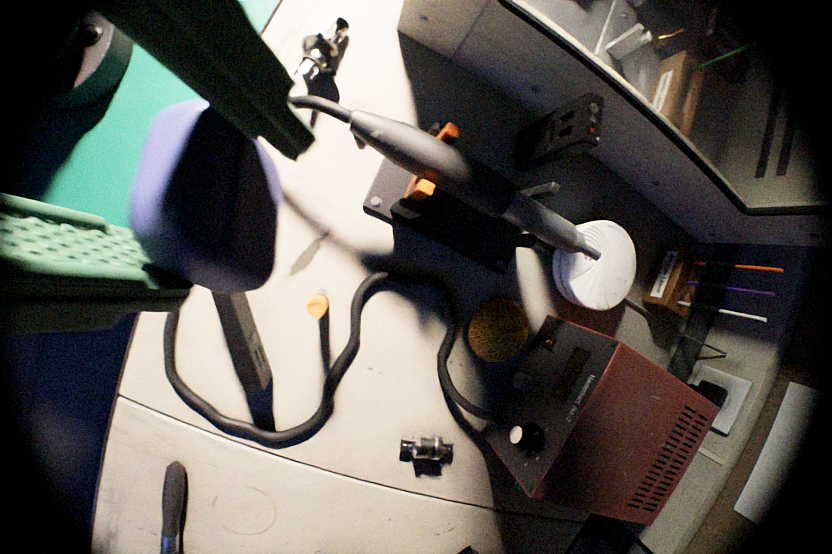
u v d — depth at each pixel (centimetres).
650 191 39.0
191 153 7.3
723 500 36.8
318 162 32.1
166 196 6.9
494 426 37.7
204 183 7.5
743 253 45.3
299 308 33.5
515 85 32.7
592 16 35.9
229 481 34.1
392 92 32.7
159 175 7.1
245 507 34.9
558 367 33.2
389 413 37.1
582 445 28.3
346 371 35.4
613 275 36.4
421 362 37.1
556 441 28.7
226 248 8.2
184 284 9.0
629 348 28.0
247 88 5.8
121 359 108.1
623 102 27.3
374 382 36.3
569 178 38.2
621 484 30.5
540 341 37.8
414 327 36.4
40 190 31.8
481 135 35.3
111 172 33.8
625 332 43.2
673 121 35.5
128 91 32.9
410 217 32.3
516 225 29.8
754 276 42.5
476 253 36.2
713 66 41.0
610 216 40.2
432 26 29.2
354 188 33.2
